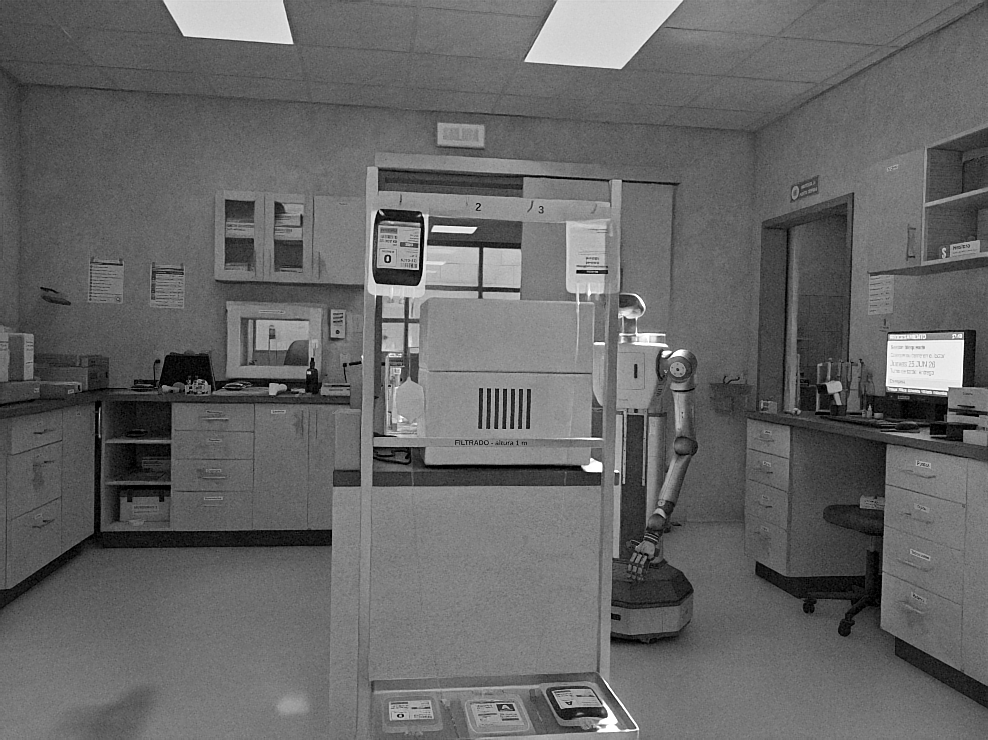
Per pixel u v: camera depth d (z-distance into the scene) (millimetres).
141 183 5296
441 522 1966
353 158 5489
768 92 5026
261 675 2961
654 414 3578
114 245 5283
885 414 4335
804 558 4050
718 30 4090
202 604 3758
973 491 2804
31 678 2890
